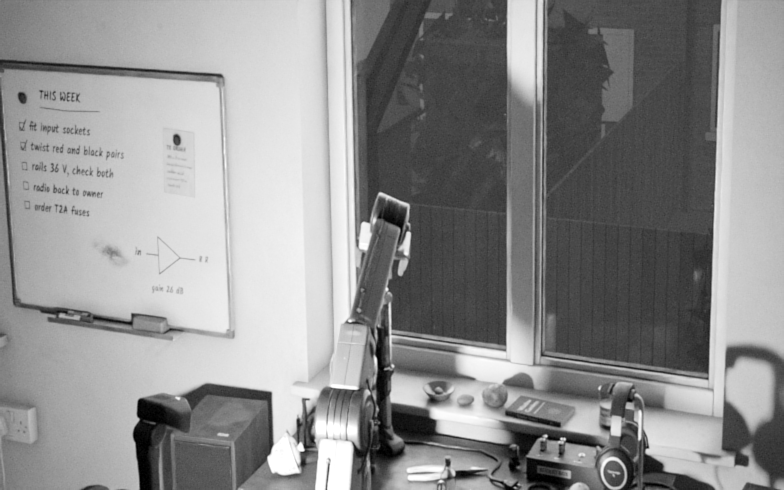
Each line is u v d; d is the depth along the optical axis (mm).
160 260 4063
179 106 3933
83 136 4088
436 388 3829
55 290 4243
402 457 3660
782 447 3430
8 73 4155
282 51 3780
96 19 4004
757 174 3325
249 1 3791
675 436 3566
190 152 3947
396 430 3813
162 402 2757
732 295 3407
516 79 3713
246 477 3737
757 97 3290
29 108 4149
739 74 3296
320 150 3932
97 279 4170
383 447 3678
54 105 4109
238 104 3868
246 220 3931
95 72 4022
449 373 3966
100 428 4292
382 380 3651
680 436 3565
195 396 4122
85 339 4248
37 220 4218
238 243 3957
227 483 3663
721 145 3542
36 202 4207
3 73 4162
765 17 3246
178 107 3935
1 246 4311
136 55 3973
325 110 3947
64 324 4270
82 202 4137
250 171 3894
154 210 4037
